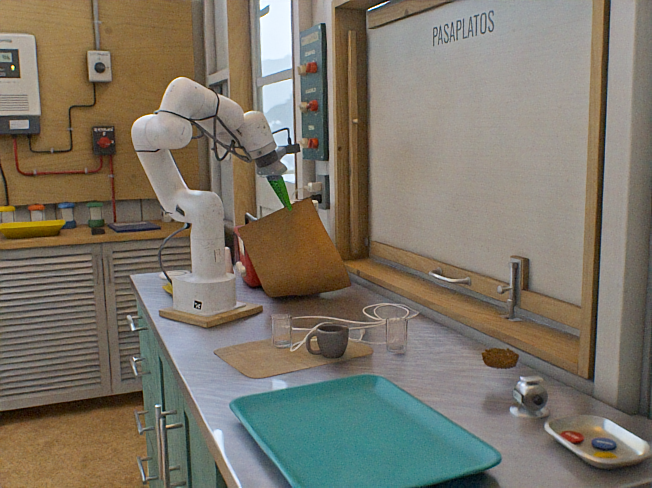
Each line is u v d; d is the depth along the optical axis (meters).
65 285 3.114
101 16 3.460
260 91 3.190
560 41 1.237
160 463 1.435
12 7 3.302
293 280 1.731
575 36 1.200
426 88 1.701
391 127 1.897
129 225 3.378
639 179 1.001
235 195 3.292
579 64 1.197
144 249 3.236
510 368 1.218
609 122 1.020
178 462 1.473
